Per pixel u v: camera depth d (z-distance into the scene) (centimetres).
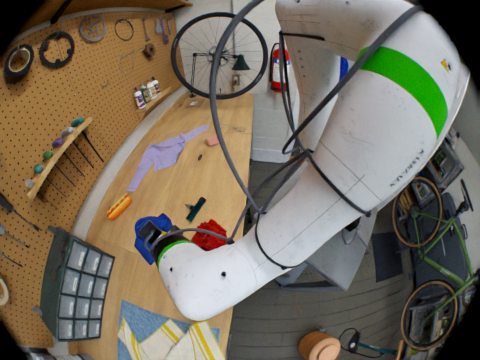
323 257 42.1
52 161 22.5
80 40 17.7
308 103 27.3
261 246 20.6
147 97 71.4
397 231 90.5
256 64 104.0
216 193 62.2
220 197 60.9
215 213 56.9
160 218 53.9
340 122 10.6
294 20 11.4
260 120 153.4
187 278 17.3
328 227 14.3
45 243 22.9
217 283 17.7
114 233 52.3
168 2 40.1
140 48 53.0
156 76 77.6
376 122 7.4
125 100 59.0
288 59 84.7
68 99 27.3
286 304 101.2
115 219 56.3
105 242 49.6
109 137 55.1
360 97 8.0
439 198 40.0
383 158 7.8
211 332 31.9
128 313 33.2
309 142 37.6
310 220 15.1
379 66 5.4
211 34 83.3
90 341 20.5
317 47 14.2
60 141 24.8
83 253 30.8
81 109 35.2
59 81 19.7
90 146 44.9
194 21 50.3
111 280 40.2
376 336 52.5
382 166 8.1
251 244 22.7
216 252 22.7
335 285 38.1
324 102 12.0
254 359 71.2
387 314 63.8
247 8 6.0
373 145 8.2
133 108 66.8
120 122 60.0
